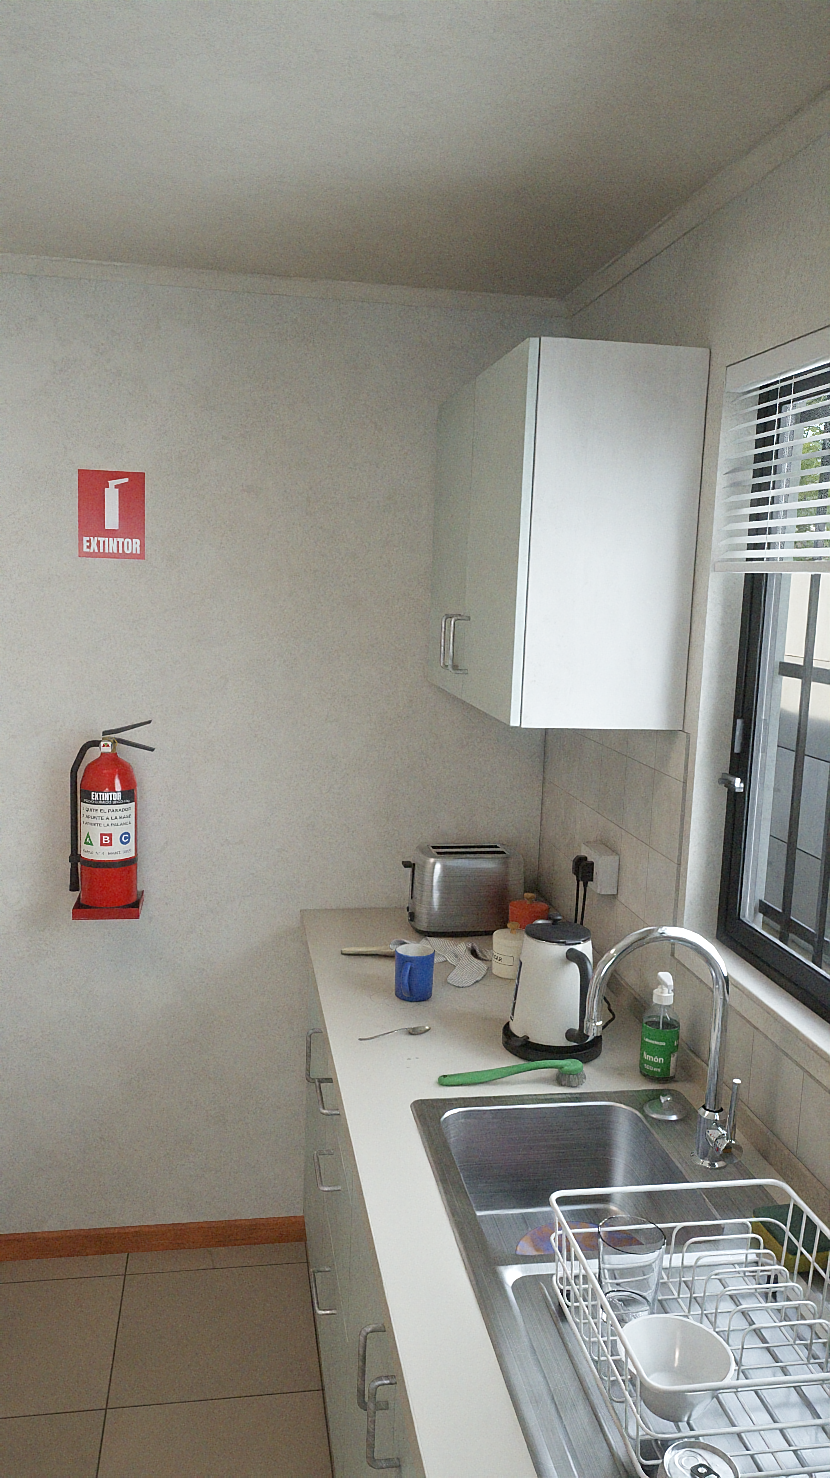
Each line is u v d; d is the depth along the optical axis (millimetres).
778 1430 1132
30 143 1799
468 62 1458
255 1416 2321
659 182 1866
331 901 2816
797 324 1627
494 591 2077
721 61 1431
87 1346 2509
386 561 2713
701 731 1949
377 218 2109
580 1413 1144
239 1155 2876
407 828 2821
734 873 1948
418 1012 2162
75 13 1370
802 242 1617
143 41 1435
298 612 2696
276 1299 2693
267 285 2559
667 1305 1320
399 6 1322
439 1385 1170
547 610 1933
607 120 1625
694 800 1966
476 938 2619
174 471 2601
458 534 2404
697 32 1358
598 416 1898
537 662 1944
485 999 2242
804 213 1612
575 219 2072
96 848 2559
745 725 1909
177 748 2696
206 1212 2884
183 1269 2795
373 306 2620
